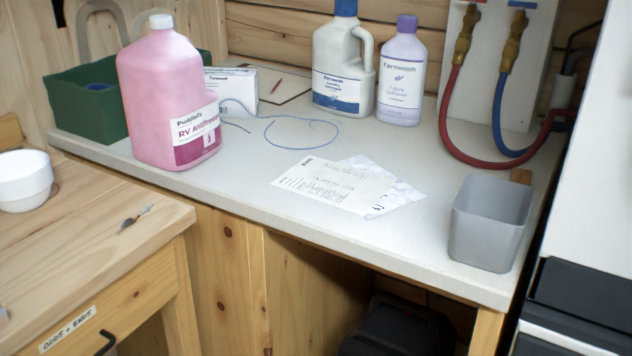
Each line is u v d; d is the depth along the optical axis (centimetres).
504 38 115.9
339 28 121.5
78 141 116.1
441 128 110.6
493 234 74.8
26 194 87.1
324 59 126.1
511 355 80.3
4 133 111.2
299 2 154.1
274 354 126.6
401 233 87.3
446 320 137.8
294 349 137.1
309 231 89.7
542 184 102.4
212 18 163.1
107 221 88.9
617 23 54.1
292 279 124.4
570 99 121.7
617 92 57.0
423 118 130.5
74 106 114.9
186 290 102.9
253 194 97.5
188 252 117.3
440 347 131.7
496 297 75.7
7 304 71.0
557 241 68.3
